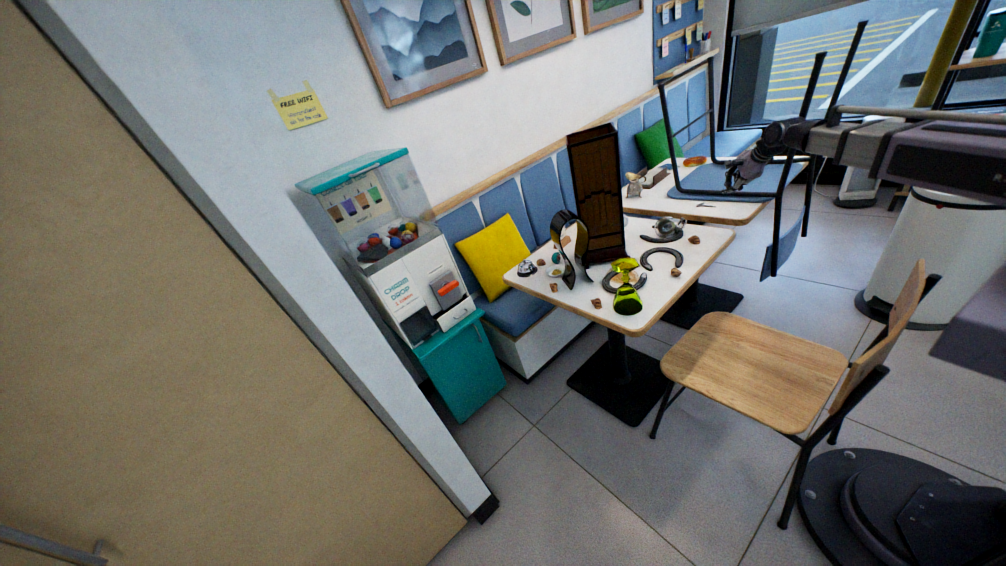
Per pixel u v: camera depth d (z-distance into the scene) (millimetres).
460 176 1614
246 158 524
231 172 519
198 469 655
